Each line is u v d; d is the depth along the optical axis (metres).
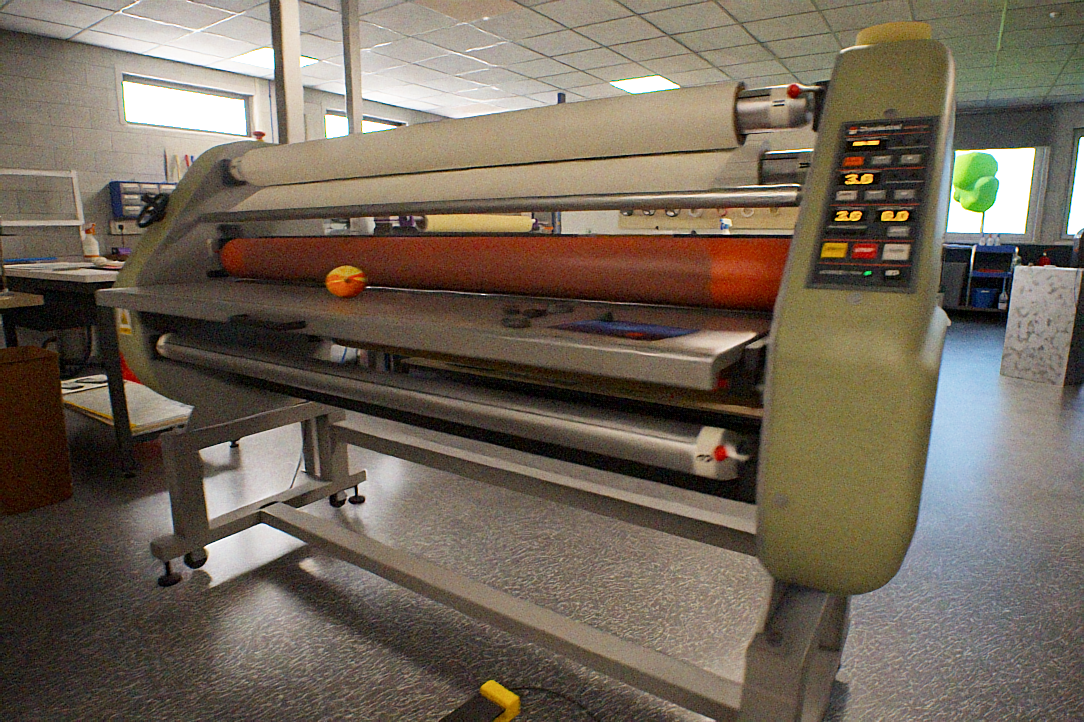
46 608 1.711
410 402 1.142
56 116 4.933
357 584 1.871
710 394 1.363
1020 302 4.475
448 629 1.657
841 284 0.721
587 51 5.577
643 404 3.439
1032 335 4.420
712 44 5.333
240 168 1.766
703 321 0.935
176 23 4.631
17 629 1.611
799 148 5.903
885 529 0.706
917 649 1.548
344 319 1.006
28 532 2.160
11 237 4.788
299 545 2.106
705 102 0.991
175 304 1.322
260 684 1.438
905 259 0.697
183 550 1.860
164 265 1.724
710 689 1.242
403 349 1.886
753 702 0.883
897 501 0.692
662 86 6.877
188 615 1.701
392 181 1.453
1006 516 2.281
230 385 1.934
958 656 1.515
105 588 1.822
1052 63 5.545
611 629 1.657
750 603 1.768
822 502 0.739
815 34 4.997
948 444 3.092
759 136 6.089
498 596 1.577
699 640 1.606
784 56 5.655
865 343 0.684
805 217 0.791
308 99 6.877
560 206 1.097
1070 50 5.126
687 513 1.537
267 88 6.455
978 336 6.440
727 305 1.027
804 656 0.857
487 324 0.906
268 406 2.055
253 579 1.891
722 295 1.011
